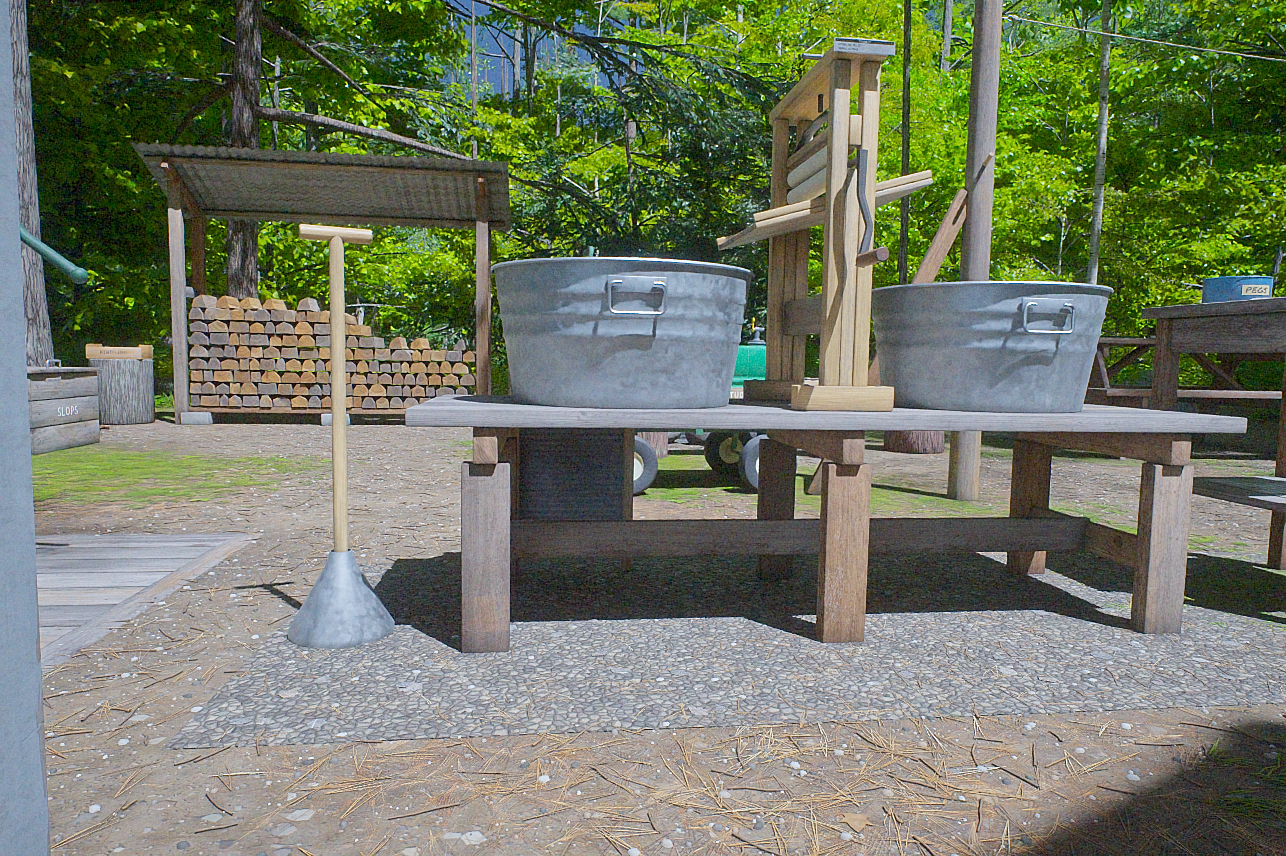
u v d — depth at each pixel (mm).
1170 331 2246
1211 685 1492
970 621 1835
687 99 7729
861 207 1603
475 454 1534
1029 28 33758
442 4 16187
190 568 2148
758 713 1336
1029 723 1314
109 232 11660
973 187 3377
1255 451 5842
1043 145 23983
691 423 1574
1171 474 1746
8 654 336
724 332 1685
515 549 1830
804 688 1442
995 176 9200
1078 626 1816
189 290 6404
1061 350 1725
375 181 6418
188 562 2201
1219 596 2079
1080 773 1163
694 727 1282
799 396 1662
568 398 1628
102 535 2514
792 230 1990
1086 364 1787
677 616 1831
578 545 1849
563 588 2035
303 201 6612
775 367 2076
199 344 6374
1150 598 1767
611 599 1950
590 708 1342
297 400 6415
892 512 3162
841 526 1658
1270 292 2150
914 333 1808
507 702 1357
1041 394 1741
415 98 9742
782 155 2029
